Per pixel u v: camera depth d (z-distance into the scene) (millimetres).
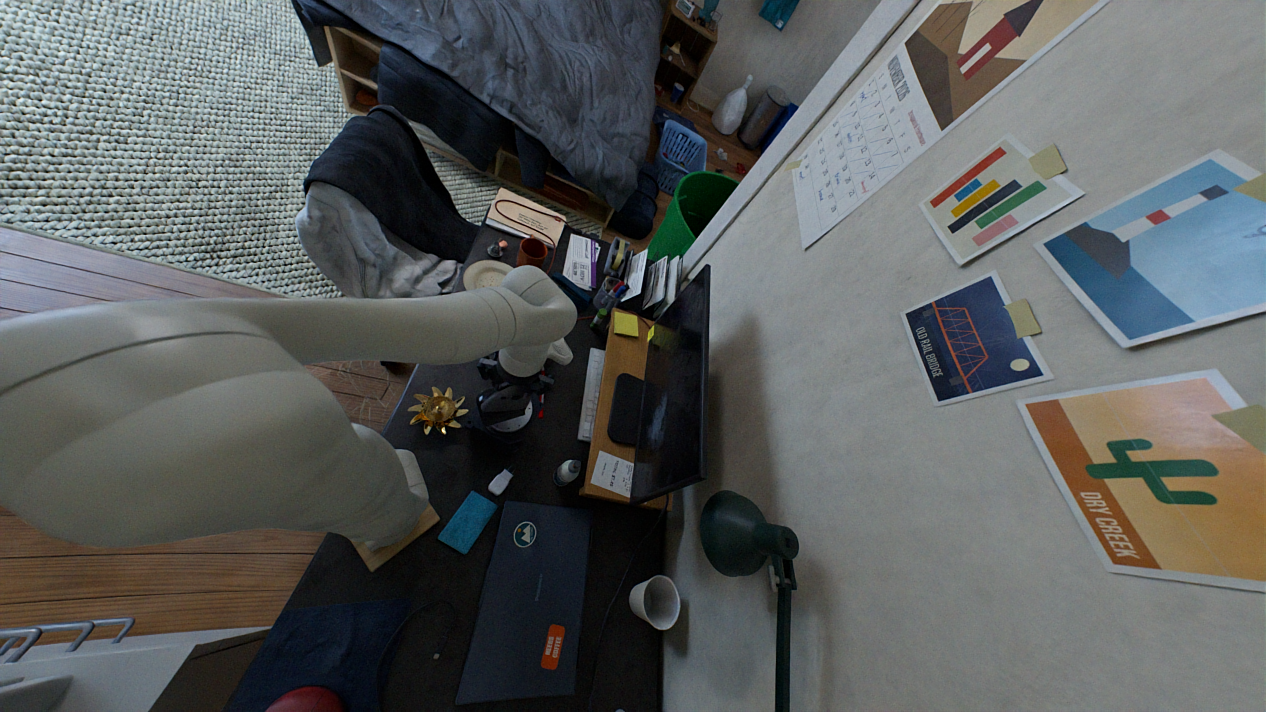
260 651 713
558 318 480
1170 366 406
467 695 757
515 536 885
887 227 700
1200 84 463
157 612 1216
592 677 854
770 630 682
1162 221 439
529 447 1004
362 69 2103
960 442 509
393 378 1658
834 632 587
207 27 2110
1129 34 527
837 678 572
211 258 1645
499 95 1997
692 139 3202
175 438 198
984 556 467
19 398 197
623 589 945
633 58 2492
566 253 1369
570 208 2522
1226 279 398
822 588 616
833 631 588
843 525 609
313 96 2162
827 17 3481
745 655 718
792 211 966
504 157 2449
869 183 770
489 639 798
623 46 2525
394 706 738
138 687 750
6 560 1195
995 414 489
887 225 702
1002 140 590
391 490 442
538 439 1023
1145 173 465
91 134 1718
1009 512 458
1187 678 367
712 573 845
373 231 1214
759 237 1067
